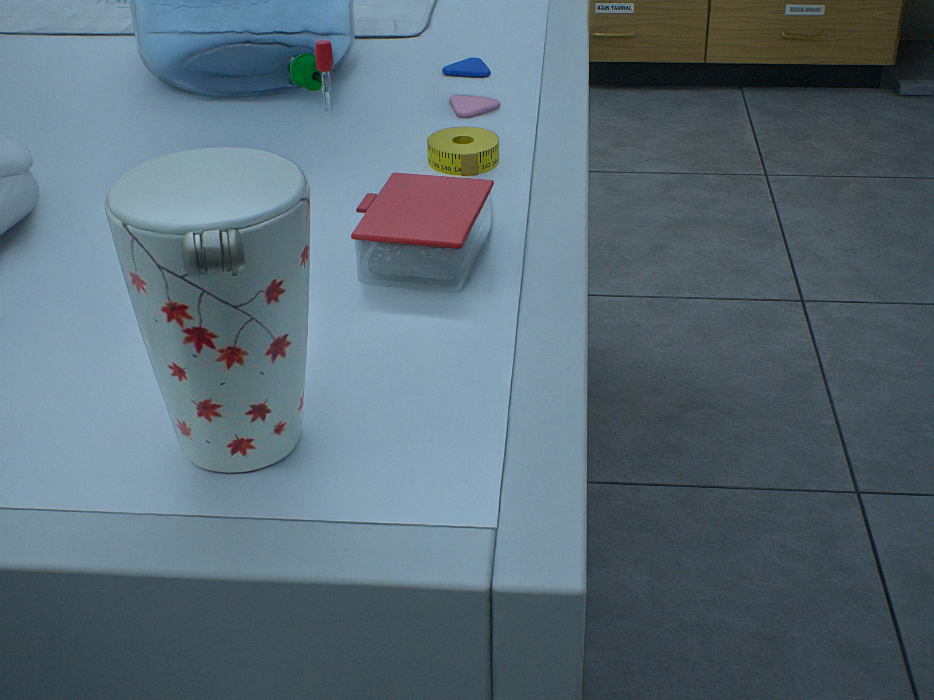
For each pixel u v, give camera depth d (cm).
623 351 230.6
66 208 85.7
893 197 284.8
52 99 103.6
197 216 52.4
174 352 55.8
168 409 59.3
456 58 110.9
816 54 334.5
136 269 53.9
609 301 246.4
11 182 80.5
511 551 55.0
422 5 123.6
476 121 98.1
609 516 190.5
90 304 74.4
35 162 92.5
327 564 54.5
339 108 101.0
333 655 55.9
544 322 71.7
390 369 67.8
